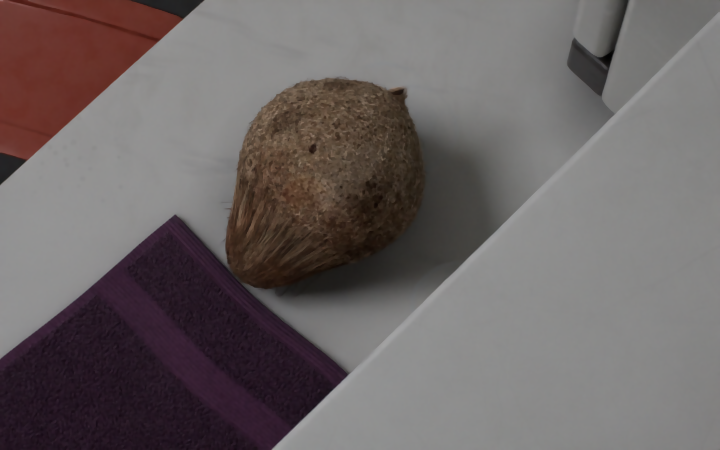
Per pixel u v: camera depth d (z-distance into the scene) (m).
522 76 1.304
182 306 1.251
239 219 1.211
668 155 0.459
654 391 0.443
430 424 0.440
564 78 1.303
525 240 0.453
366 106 1.187
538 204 0.456
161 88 1.301
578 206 0.456
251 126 1.213
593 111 1.296
